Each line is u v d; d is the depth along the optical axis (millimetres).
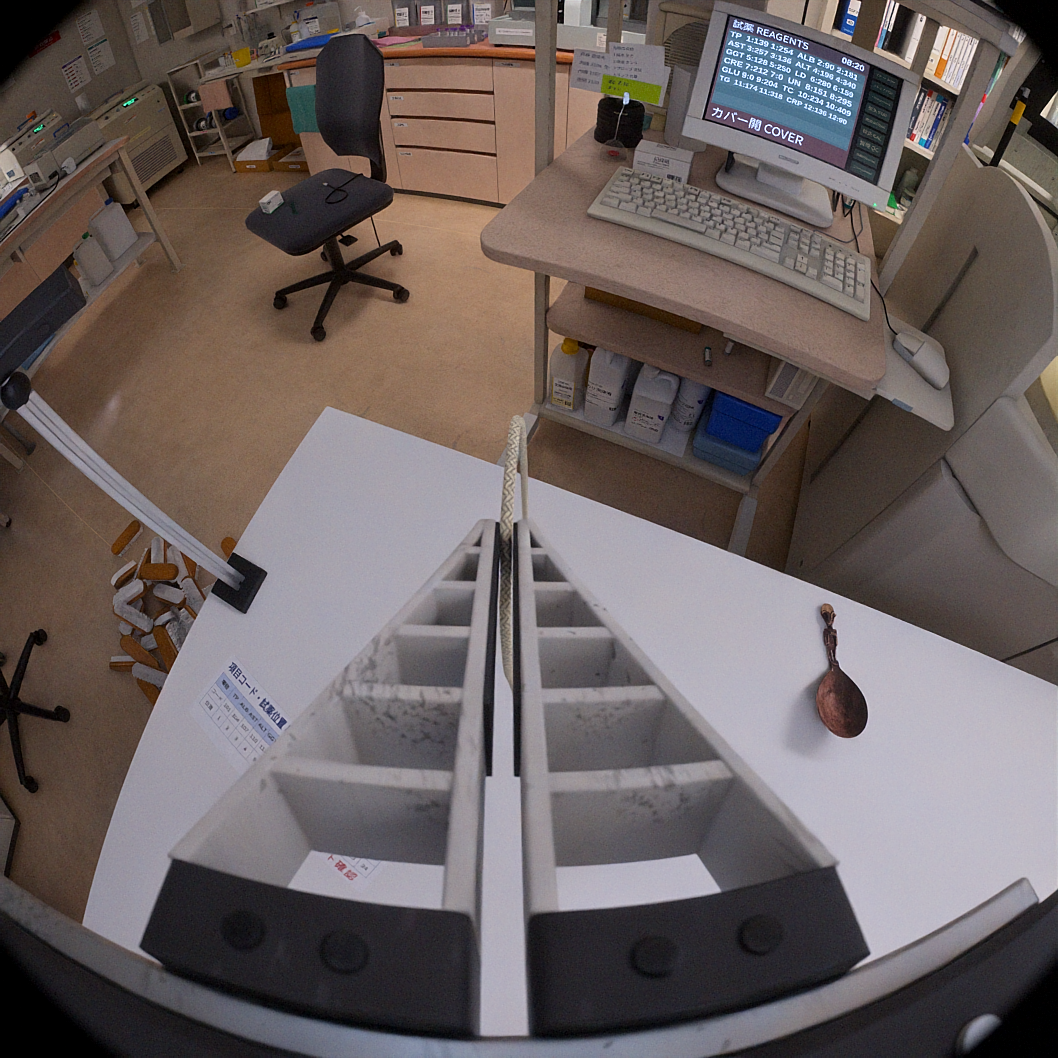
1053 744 450
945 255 709
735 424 1198
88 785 1018
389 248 1876
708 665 541
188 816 446
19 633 1209
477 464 652
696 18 627
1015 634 762
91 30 1421
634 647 80
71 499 1456
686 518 1428
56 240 2030
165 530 418
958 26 287
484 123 1731
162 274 2049
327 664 539
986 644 848
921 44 467
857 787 468
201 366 1713
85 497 1459
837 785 472
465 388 1625
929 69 911
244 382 1663
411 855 59
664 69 630
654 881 438
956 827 425
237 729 499
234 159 2685
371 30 1514
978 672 516
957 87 898
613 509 625
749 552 1382
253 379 1668
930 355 602
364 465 652
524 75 1462
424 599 92
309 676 532
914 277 864
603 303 1162
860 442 1022
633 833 58
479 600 92
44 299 199
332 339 1740
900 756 479
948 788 451
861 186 630
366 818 55
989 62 274
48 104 1563
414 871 442
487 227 691
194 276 2004
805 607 568
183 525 1412
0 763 978
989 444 533
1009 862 382
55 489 1477
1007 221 472
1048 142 434
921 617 897
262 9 1689
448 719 68
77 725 1098
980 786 444
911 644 541
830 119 586
